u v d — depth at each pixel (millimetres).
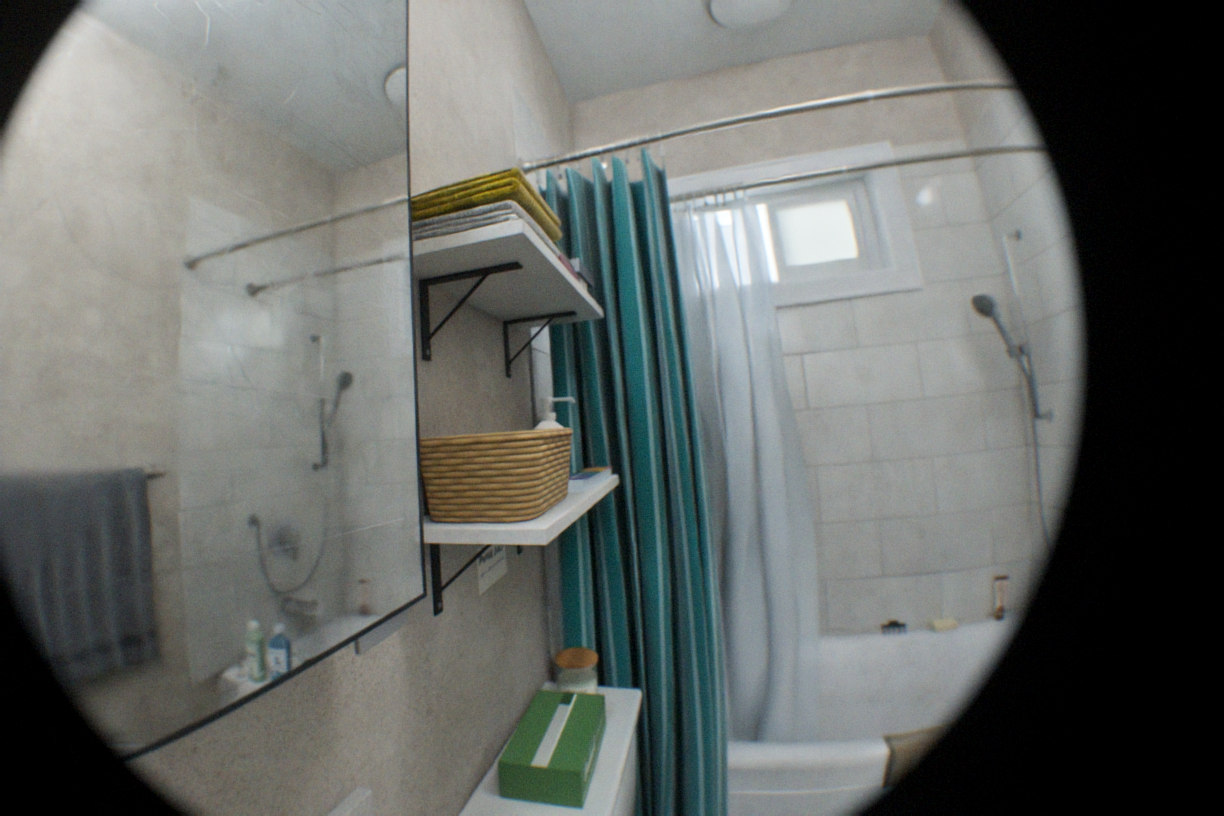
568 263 860
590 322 1126
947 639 1399
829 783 945
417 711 596
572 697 850
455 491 602
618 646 1027
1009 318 1509
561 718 800
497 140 1155
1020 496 1433
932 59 1674
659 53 1873
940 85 951
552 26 1712
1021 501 1429
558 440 688
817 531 1665
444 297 807
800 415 1730
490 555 860
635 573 1023
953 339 1574
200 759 319
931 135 1662
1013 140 1292
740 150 1910
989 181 1504
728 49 1851
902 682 1423
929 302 1615
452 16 970
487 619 821
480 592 806
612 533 1058
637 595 1018
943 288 1602
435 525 599
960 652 1368
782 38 1782
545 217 706
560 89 2003
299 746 413
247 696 256
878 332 1667
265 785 368
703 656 947
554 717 805
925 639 1430
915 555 1541
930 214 1638
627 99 2097
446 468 605
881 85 1741
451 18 964
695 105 1991
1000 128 1354
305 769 413
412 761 568
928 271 1625
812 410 1718
